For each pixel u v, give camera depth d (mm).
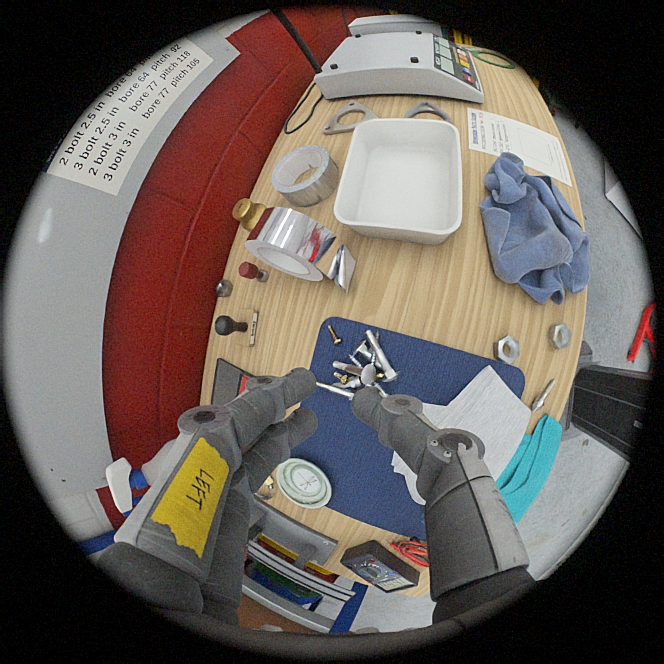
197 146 248
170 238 284
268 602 206
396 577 215
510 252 192
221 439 52
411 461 65
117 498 163
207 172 291
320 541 296
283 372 343
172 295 322
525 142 185
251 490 66
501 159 176
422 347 264
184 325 361
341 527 295
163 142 184
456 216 203
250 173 374
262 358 360
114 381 245
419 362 264
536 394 202
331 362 309
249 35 146
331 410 307
